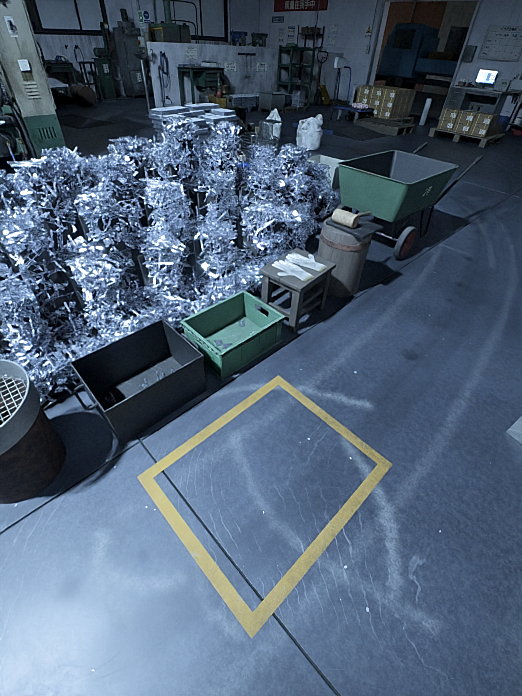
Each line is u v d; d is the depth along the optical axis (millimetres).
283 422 1304
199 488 1097
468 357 1628
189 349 1325
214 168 1940
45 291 1423
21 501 1035
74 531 980
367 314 1856
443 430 1304
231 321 1729
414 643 818
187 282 1820
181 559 941
